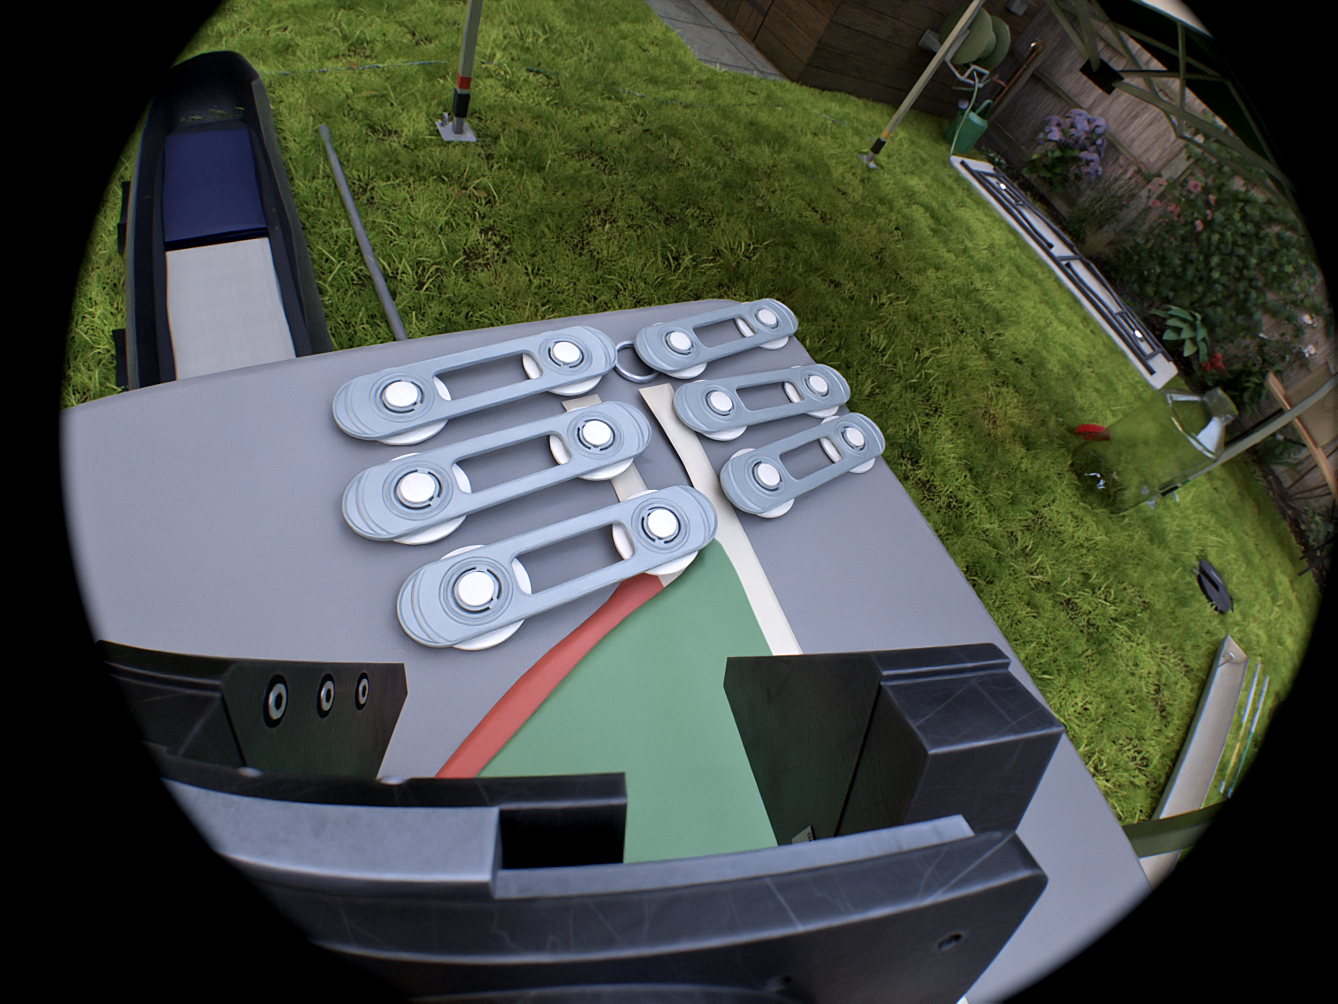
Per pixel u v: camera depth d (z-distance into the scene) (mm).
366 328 1076
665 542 263
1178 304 3427
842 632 294
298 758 85
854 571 320
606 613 249
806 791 107
